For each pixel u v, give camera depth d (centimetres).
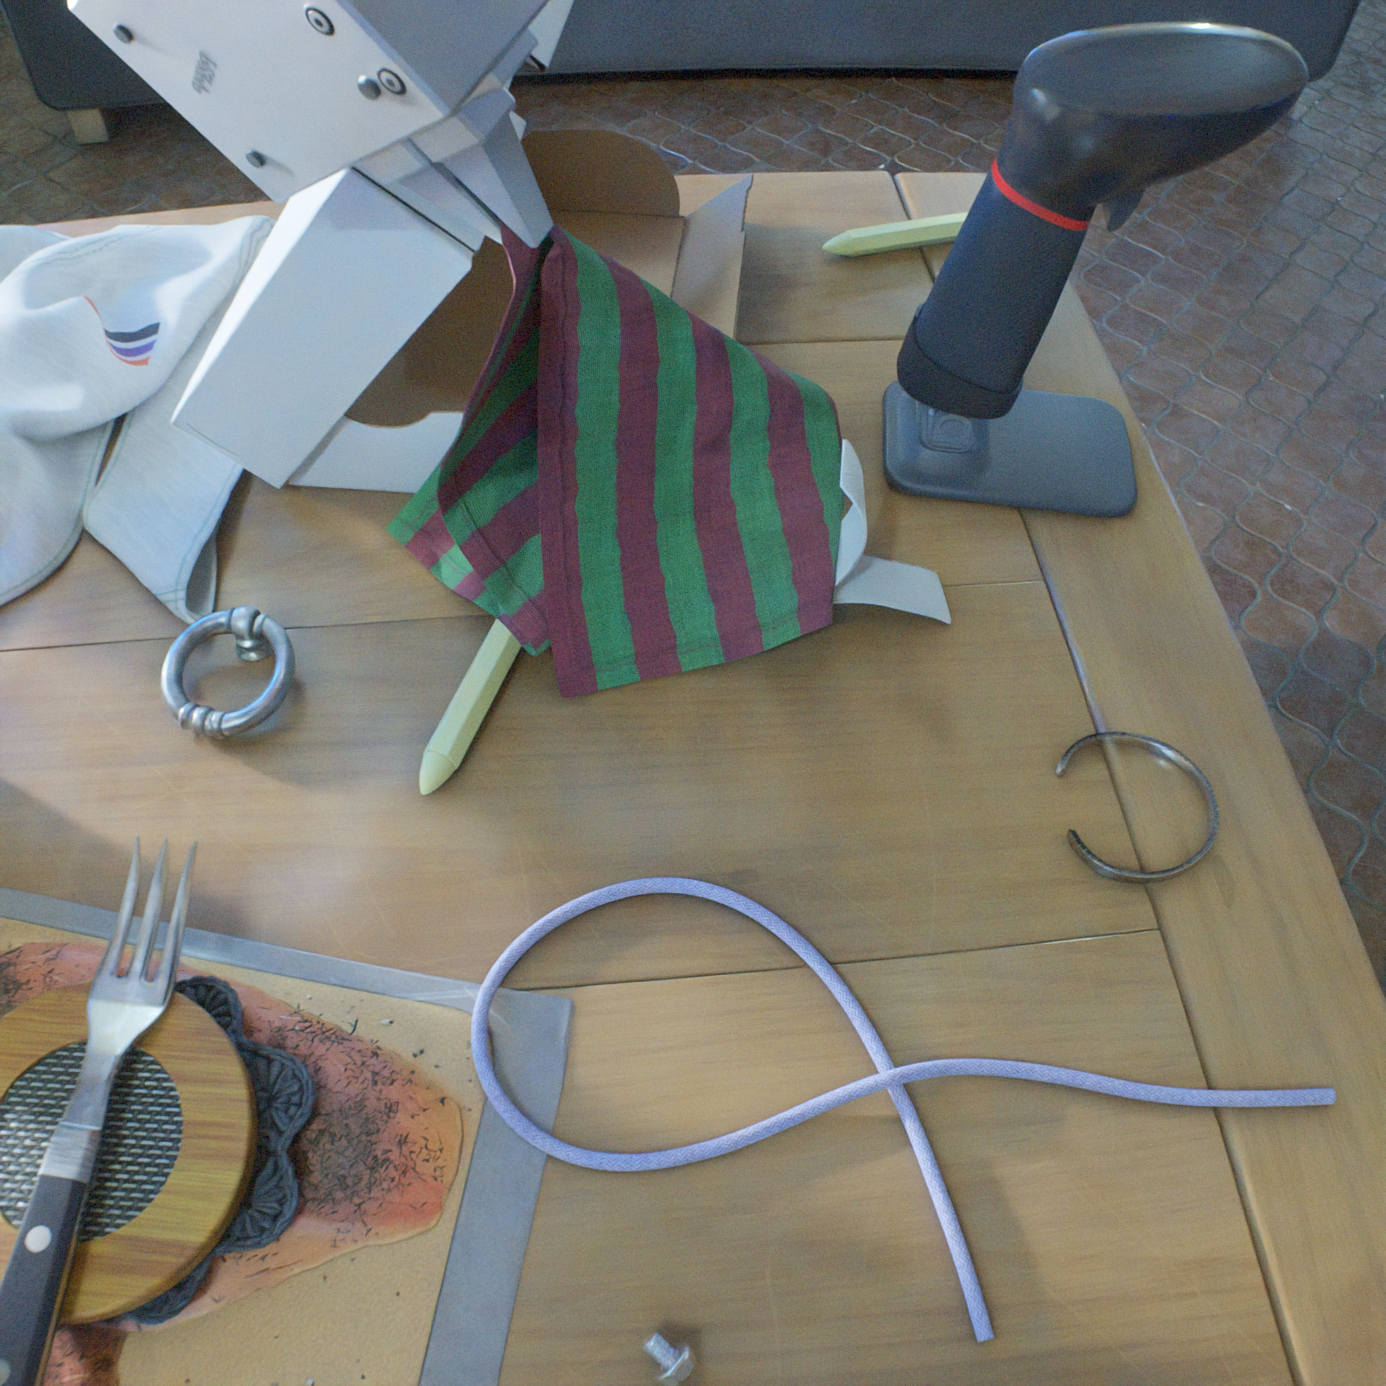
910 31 200.5
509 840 41.1
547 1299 32.7
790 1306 32.8
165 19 29.0
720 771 42.9
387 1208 33.6
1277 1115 36.0
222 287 55.9
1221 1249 33.7
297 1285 32.4
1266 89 35.9
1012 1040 37.4
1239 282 185.6
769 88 215.2
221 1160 32.3
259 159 33.3
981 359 46.5
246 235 58.1
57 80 190.6
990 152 204.8
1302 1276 33.2
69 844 40.4
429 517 48.1
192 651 45.3
